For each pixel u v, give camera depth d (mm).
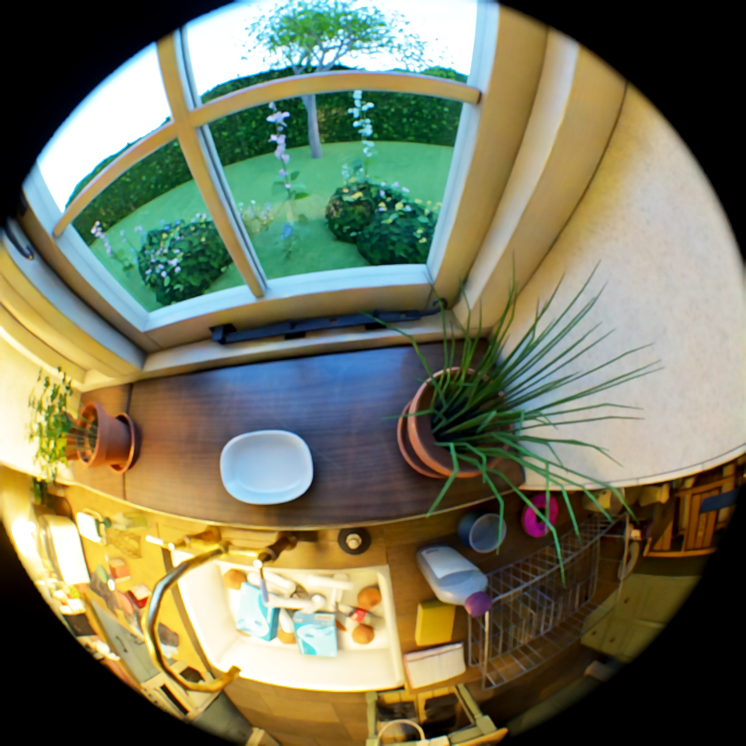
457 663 234
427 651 266
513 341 310
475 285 279
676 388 70
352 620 442
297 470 289
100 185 72
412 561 379
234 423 318
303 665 321
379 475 295
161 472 280
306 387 341
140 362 319
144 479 271
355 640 399
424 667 238
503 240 199
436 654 257
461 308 332
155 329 294
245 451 295
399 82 84
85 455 195
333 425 320
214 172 135
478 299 284
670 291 65
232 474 276
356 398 335
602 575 282
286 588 488
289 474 287
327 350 364
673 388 73
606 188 90
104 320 225
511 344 316
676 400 70
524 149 116
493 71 55
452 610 300
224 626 377
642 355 107
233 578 468
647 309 94
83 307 172
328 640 393
